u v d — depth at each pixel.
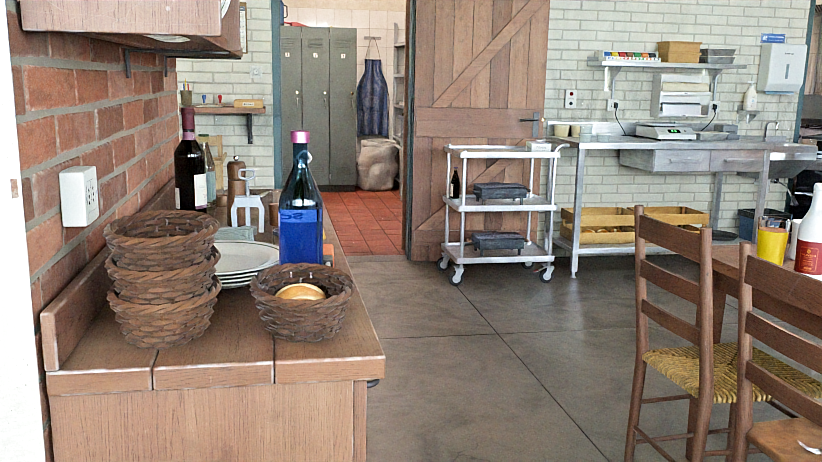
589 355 3.554
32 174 0.964
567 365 3.425
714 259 2.315
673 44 5.105
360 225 6.548
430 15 4.928
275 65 4.873
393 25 8.571
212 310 1.120
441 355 3.516
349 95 8.193
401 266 5.156
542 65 5.025
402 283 4.731
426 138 5.094
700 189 5.614
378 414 2.887
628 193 5.516
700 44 5.146
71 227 1.137
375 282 4.742
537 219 5.243
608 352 3.599
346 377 1.039
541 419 2.873
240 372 1.010
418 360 3.448
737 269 2.201
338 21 8.452
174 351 1.043
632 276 5.018
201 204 1.838
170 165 2.235
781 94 5.572
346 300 1.116
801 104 5.617
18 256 0.925
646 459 2.585
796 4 5.444
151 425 1.012
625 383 3.233
